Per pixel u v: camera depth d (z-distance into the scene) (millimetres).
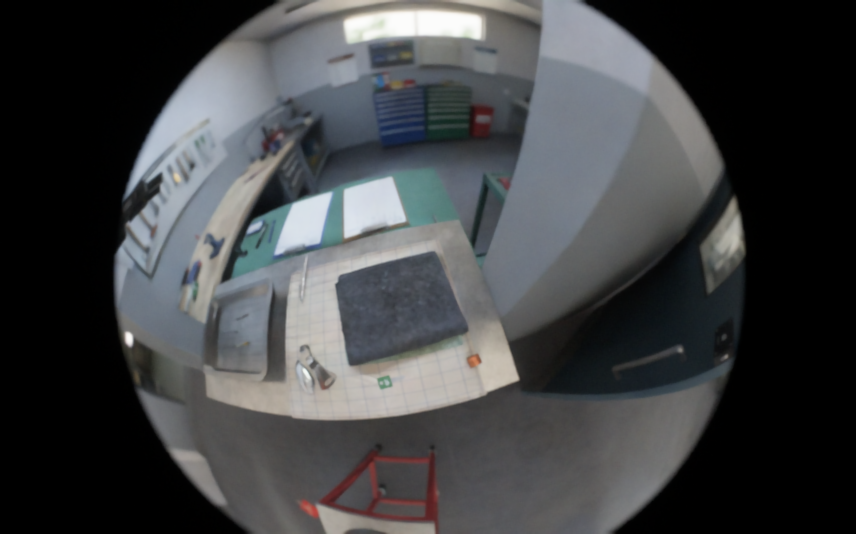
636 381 284
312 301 391
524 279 258
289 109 1805
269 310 345
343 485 381
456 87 1909
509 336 798
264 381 292
